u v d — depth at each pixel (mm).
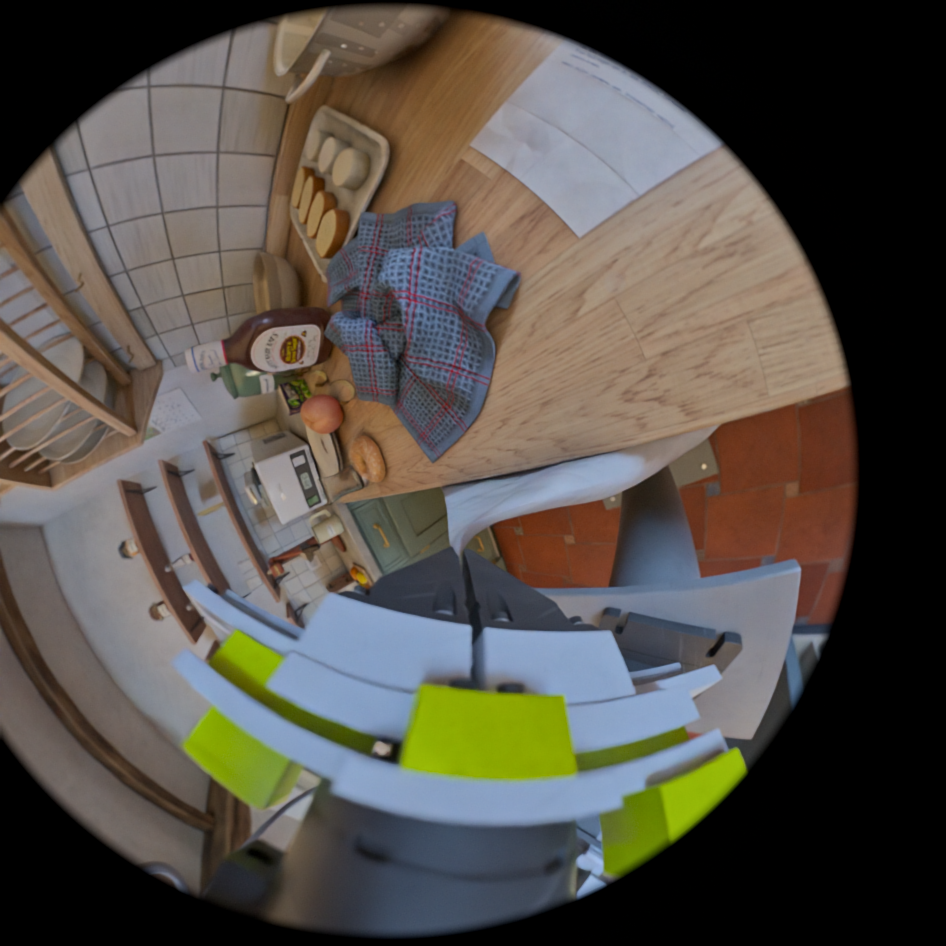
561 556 982
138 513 729
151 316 289
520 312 117
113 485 742
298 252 303
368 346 202
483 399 168
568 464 124
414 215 118
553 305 97
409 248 121
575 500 106
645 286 50
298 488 769
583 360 99
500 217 86
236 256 298
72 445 210
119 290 182
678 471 420
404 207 128
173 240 181
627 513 266
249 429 1206
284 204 226
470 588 75
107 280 143
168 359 436
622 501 322
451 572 82
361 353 209
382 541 914
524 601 60
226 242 254
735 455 227
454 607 61
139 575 739
